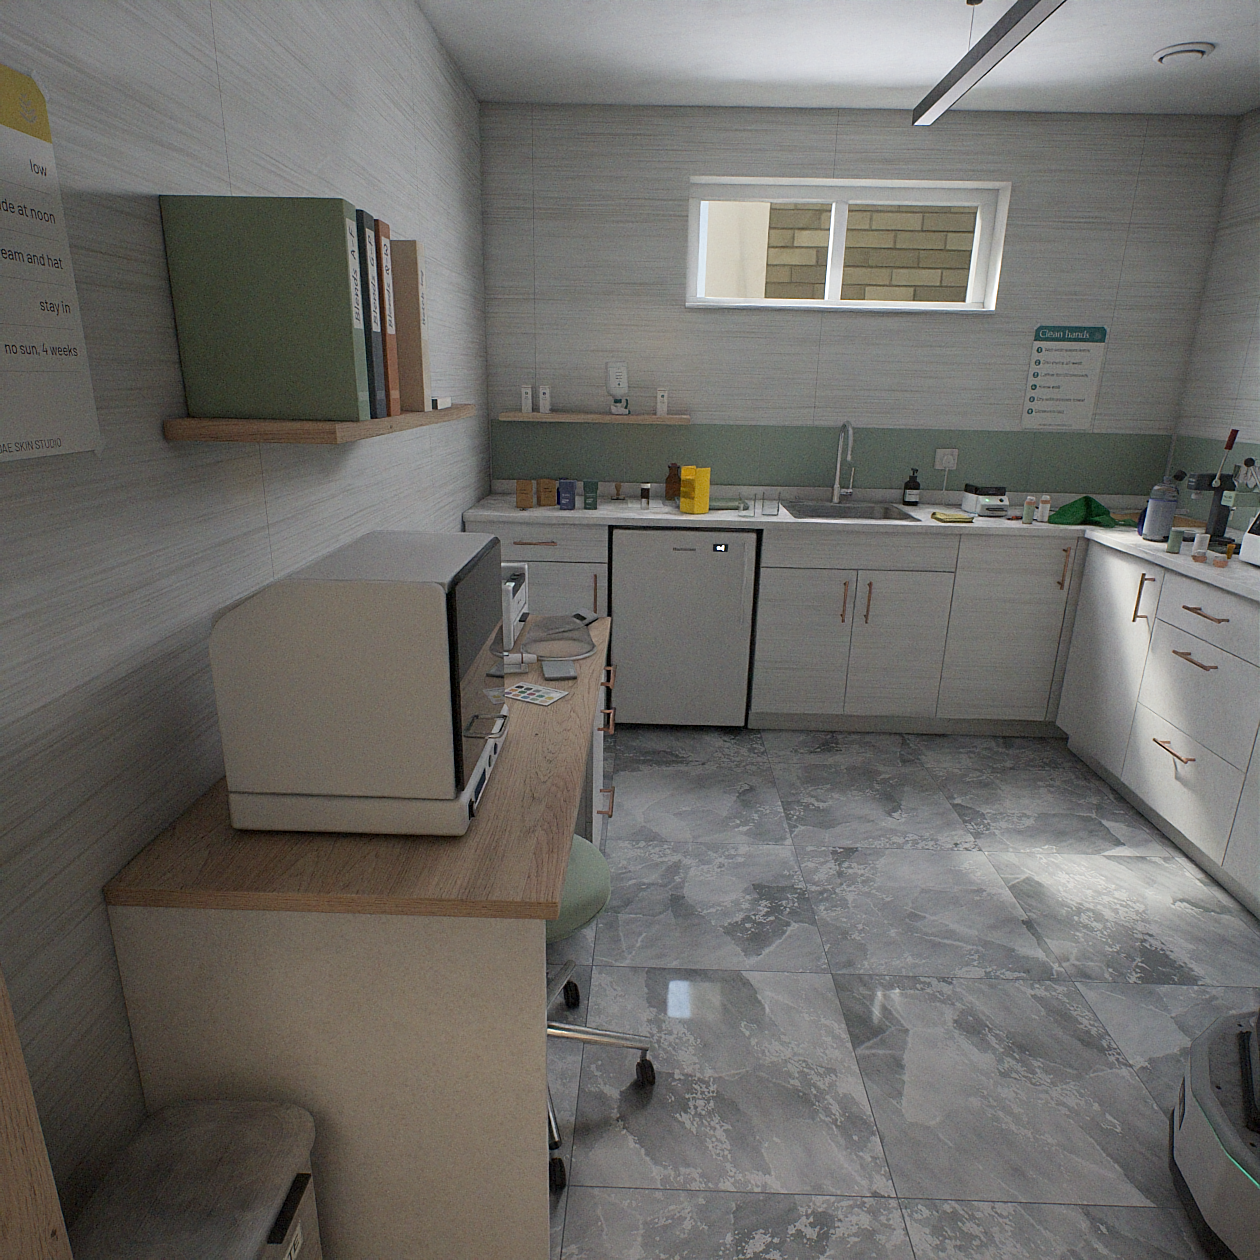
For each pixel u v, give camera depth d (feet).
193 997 3.892
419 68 8.222
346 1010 3.894
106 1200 3.293
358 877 3.831
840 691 11.235
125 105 3.743
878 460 12.172
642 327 11.716
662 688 11.227
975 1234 4.785
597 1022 6.292
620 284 11.556
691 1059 5.970
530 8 8.113
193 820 4.281
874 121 10.901
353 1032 3.931
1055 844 8.878
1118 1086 5.821
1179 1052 6.131
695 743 11.138
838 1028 6.286
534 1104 4.035
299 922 3.755
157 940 3.801
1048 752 11.105
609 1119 5.473
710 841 8.787
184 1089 4.056
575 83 10.168
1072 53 8.913
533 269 11.524
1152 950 7.238
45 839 3.367
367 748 3.990
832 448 12.136
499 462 12.304
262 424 4.064
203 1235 3.164
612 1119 5.473
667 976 6.792
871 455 12.153
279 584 3.761
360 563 4.111
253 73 4.901
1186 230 11.198
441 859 3.987
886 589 10.803
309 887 3.749
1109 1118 5.564
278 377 4.226
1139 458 12.081
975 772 10.486
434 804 4.076
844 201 11.570
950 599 10.824
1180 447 11.810
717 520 10.521
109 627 3.730
